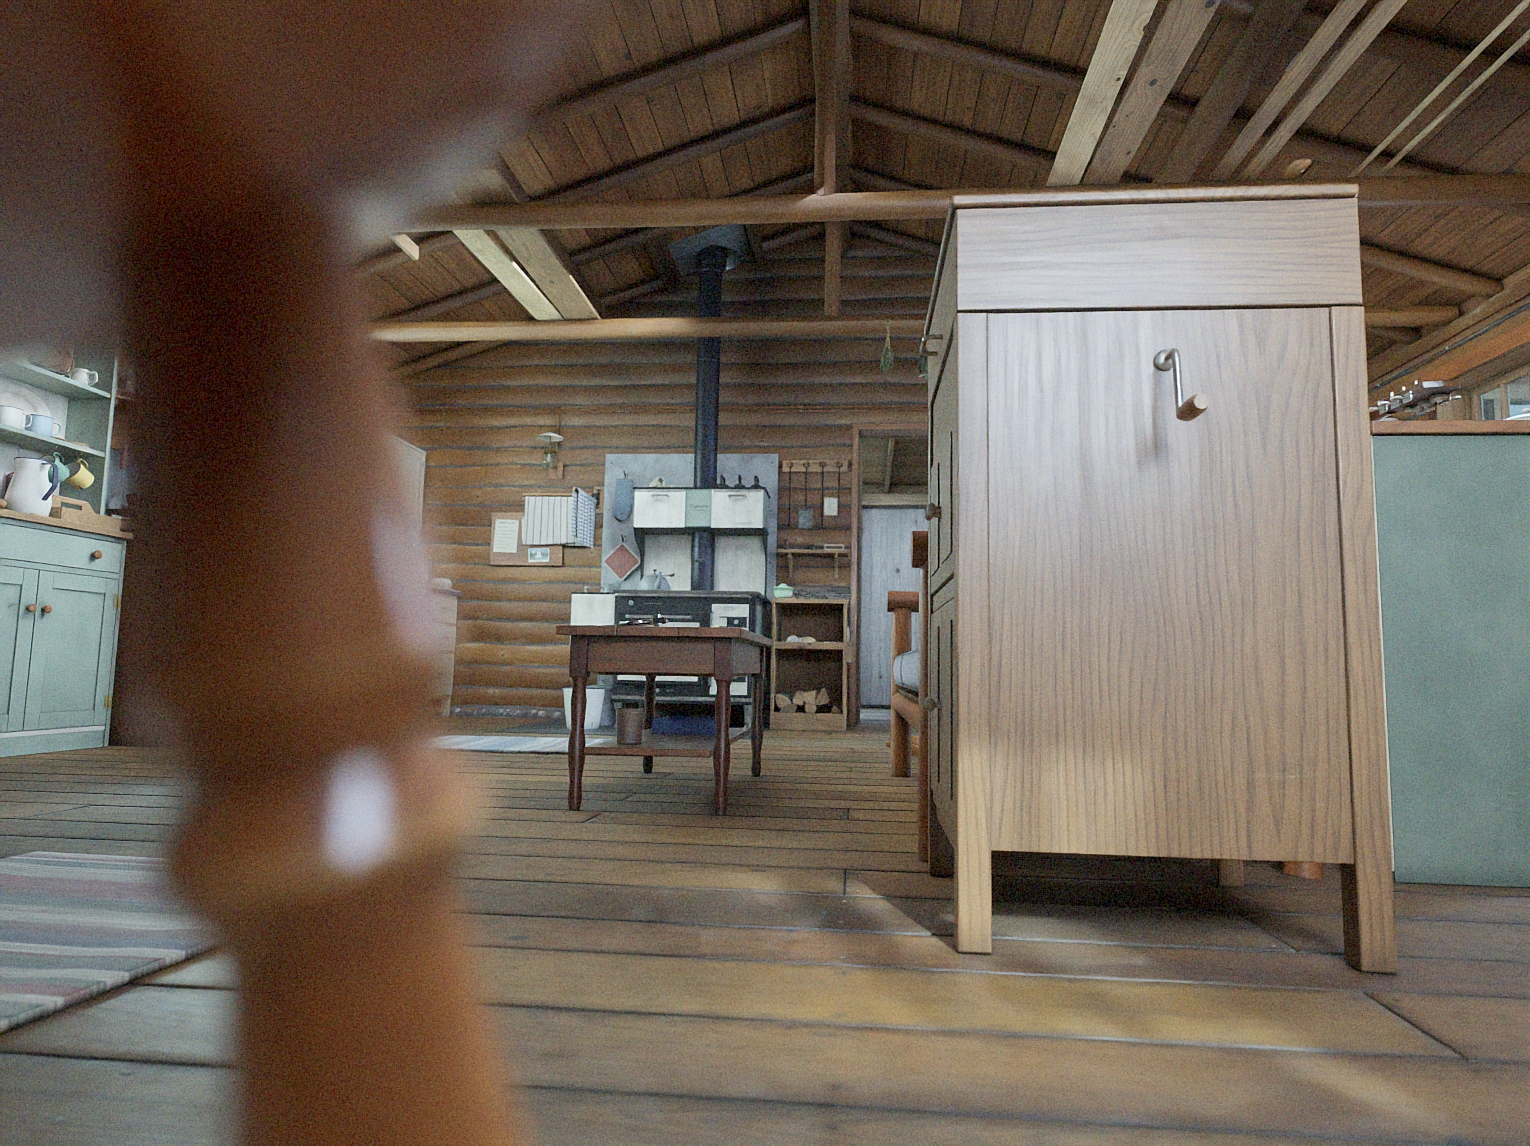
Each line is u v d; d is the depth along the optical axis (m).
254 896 0.091
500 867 1.640
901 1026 0.944
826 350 6.168
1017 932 1.291
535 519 6.159
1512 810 1.648
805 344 6.189
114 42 0.065
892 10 4.111
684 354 6.259
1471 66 3.259
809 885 1.551
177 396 0.091
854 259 6.224
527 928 1.267
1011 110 4.491
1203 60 3.763
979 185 5.226
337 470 0.096
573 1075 0.816
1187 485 1.230
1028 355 1.269
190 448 0.091
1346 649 1.186
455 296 5.593
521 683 6.123
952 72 4.373
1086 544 1.234
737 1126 0.731
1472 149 3.722
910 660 2.135
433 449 6.364
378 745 0.099
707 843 1.897
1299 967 1.164
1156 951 1.219
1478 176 3.482
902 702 2.548
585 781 2.866
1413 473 1.726
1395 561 1.712
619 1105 0.762
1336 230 1.242
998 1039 0.914
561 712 6.071
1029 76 4.090
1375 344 5.391
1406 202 3.529
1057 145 4.630
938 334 1.490
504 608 6.186
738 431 6.169
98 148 0.077
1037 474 1.251
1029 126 4.561
